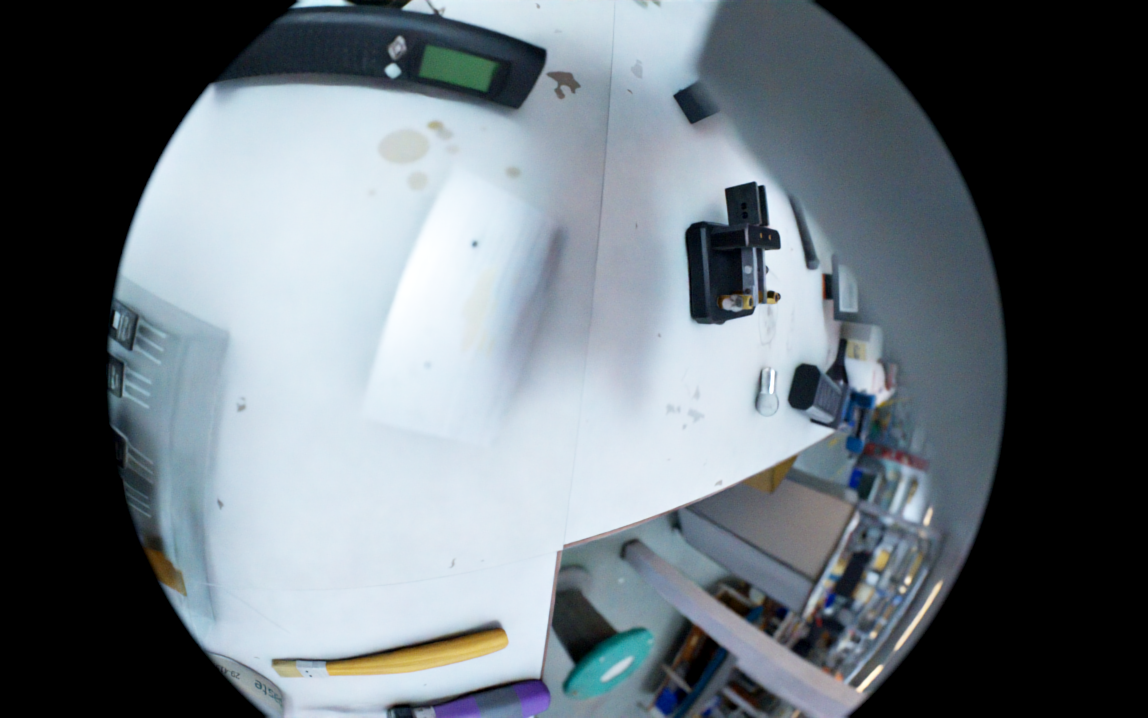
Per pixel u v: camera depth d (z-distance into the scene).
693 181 0.187
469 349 0.106
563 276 0.152
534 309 0.116
